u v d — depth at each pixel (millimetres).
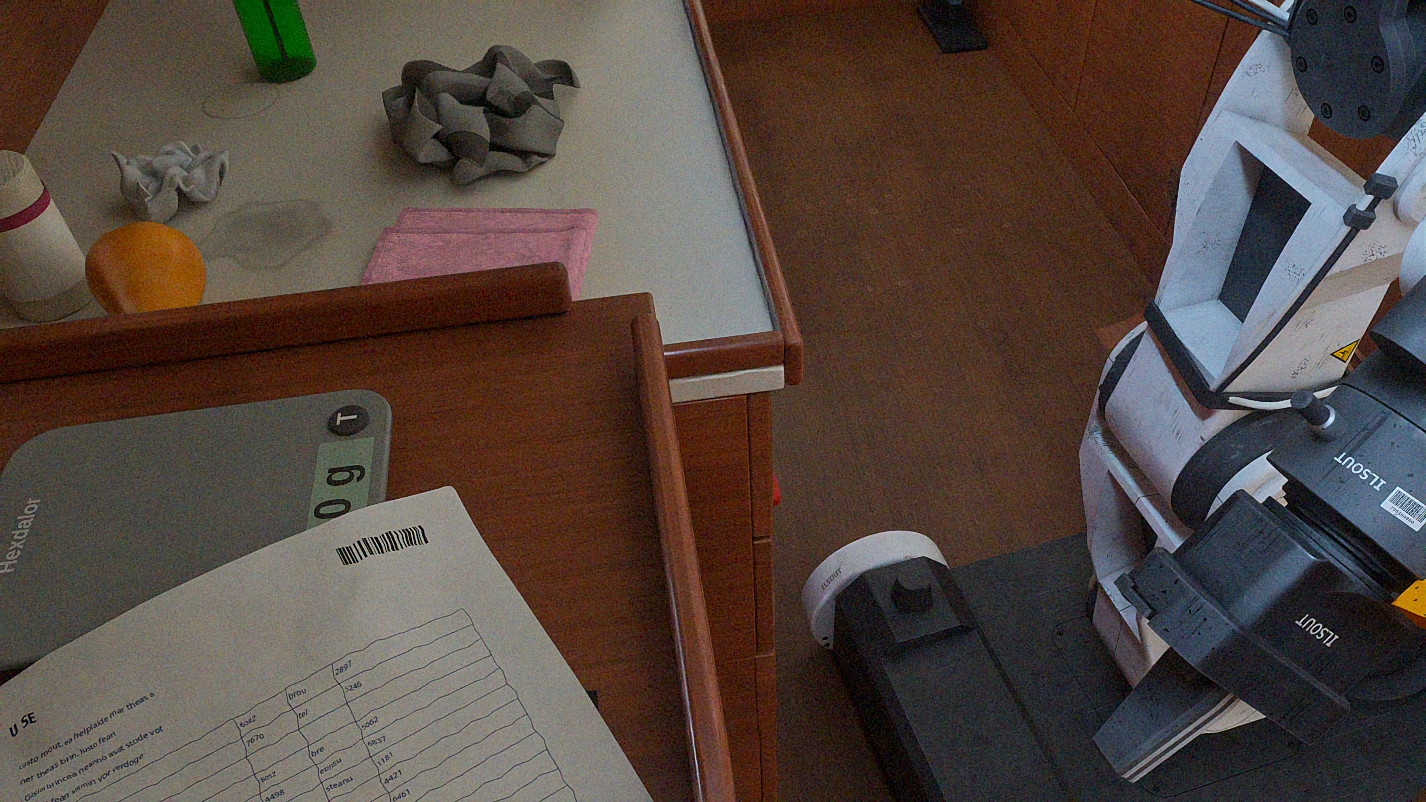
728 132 835
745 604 843
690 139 863
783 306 688
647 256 760
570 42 985
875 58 2697
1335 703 459
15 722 413
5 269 704
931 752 1211
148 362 560
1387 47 665
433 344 567
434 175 842
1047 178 2307
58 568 451
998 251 2141
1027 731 1223
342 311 555
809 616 1438
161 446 498
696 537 778
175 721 412
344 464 485
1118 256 2114
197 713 413
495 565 464
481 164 819
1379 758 1207
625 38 986
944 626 1299
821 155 2405
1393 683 1248
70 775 401
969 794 1175
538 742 403
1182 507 903
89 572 449
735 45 2775
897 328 1995
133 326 545
